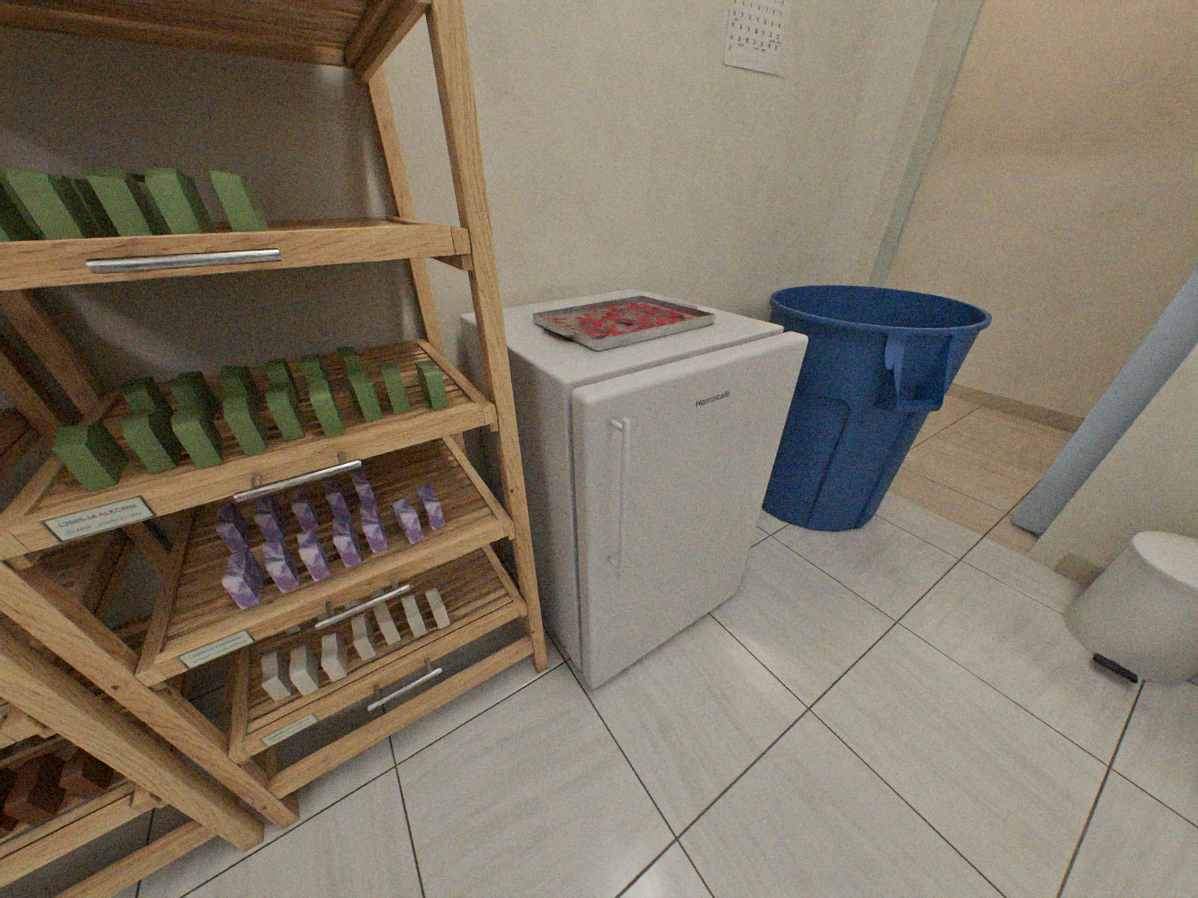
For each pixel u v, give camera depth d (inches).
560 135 37.80
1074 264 79.00
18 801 23.35
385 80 28.23
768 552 58.13
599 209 43.06
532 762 36.90
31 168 23.46
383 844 32.32
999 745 37.73
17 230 15.37
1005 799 34.39
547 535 36.91
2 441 24.13
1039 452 79.58
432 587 39.07
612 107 39.17
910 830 32.77
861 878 30.51
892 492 69.46
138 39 22.48
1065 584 53.01
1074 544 52.59
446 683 37.02
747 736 38.52
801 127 52.90
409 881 30.57
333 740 38.52
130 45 23.41
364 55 24.61
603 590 33.12
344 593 26.17
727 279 58.03
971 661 44.48
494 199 37.21
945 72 84.12
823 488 56.70
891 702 40.98
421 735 38.82
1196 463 42.88
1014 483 71.27
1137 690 41.77
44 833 23.97
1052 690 41.83
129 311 28.06
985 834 32.54
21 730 19.85
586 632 36.15
